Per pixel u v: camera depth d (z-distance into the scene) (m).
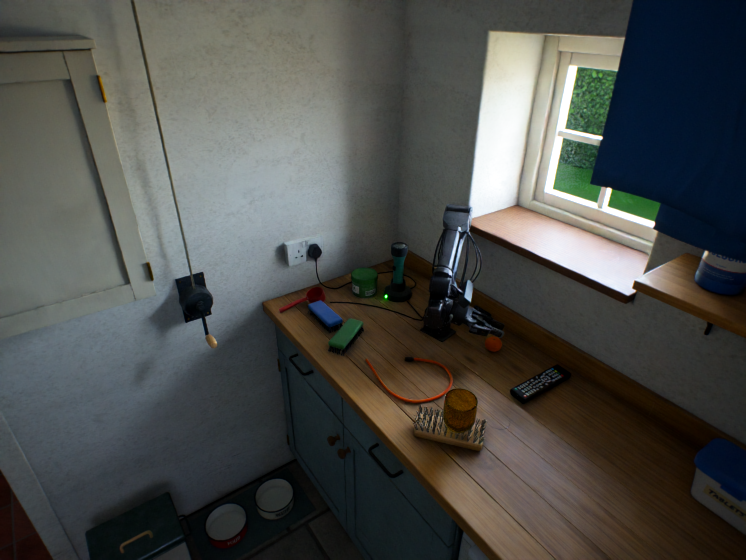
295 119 1.527
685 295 0.916
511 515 1.014
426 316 1.384
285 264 1.738
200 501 1.988
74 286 1.192
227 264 1.602
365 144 1.723
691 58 0.178
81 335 1.419
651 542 0.964
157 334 1.560
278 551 1.849
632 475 1.102
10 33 1.054
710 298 0.907
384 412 1.269
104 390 1.534
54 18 1.086
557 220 1.630
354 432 1.451
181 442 1.802
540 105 1.570
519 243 1.469
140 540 1.595
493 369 1.423
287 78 1.456
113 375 1.530
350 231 1.851
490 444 1.178
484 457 1.144
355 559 1.824
